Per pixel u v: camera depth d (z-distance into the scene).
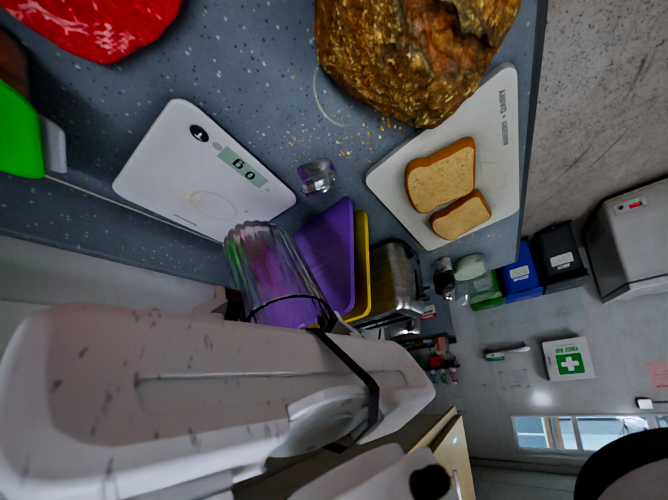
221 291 0.132
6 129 0.174
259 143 0.281
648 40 0.828
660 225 1.562
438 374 3.039
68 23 0.158
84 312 0.072
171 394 0.072
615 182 1.596
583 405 2.213
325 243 0.378
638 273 1.614
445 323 2.571
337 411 0.105
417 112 0.209
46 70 0.188
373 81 0.181
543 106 1.034
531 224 2.010
